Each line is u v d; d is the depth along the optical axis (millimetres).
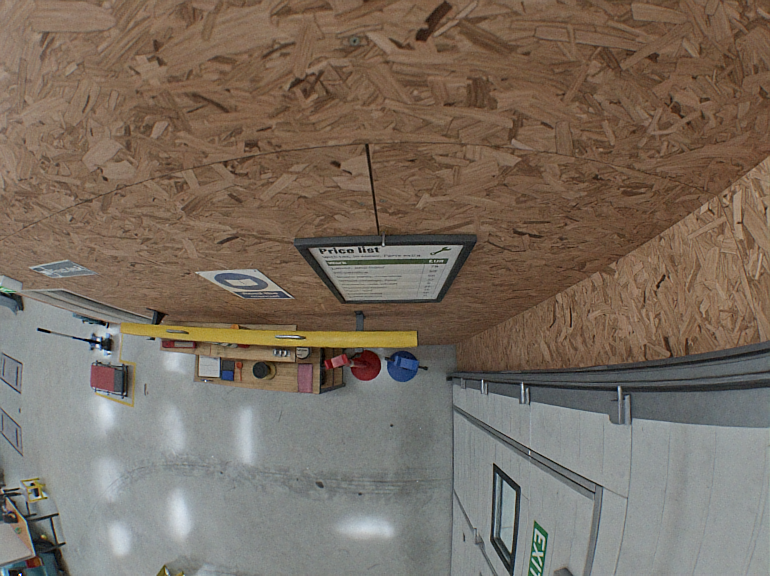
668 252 409
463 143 273
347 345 1039
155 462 2216
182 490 2140
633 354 513
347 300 899
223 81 177
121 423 2325
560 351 860
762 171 169
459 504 1931
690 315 353
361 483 2267
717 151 192
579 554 470
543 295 906
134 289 769
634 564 283
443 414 2465
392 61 181
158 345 2651
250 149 265
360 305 997
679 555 194
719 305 284
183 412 2429
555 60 163
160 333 1049
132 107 168
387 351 2651
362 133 260
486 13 135
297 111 225
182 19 111
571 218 410
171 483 2154
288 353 1365
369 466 2321
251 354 1368
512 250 544
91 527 1715
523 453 962
